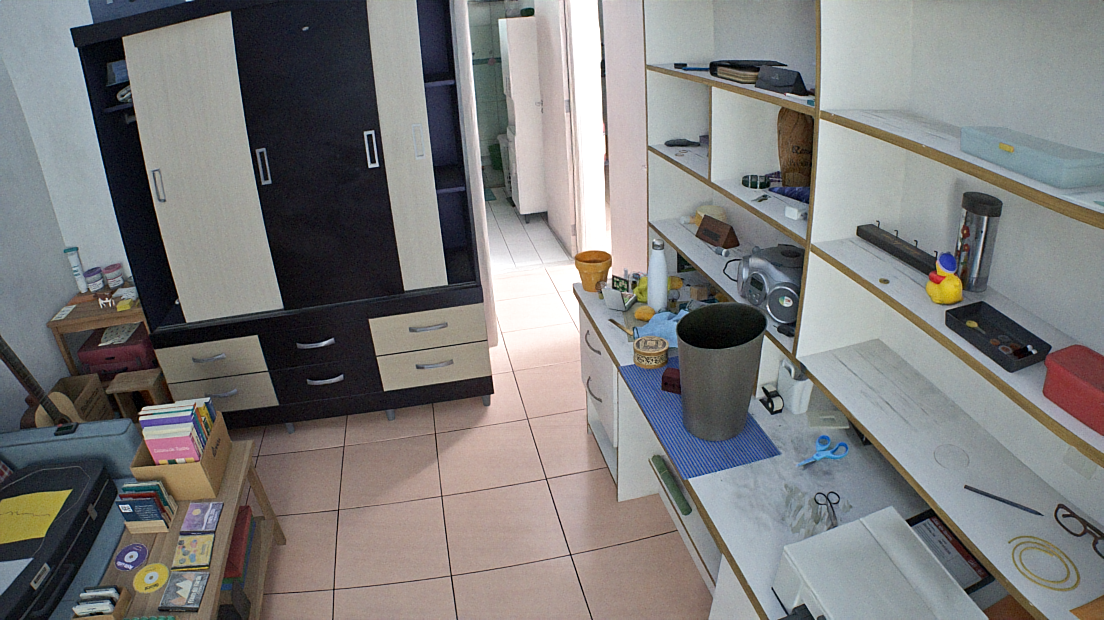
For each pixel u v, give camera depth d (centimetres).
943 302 102.3
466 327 277.2
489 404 300.4
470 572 207.3
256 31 208.6
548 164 495.2
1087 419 65.8
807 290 138.3
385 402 284.0
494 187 650.5
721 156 177.9
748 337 159.0
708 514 132.0
